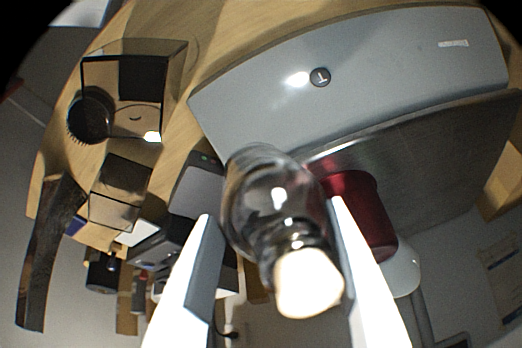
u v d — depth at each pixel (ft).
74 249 2.320
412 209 0.916
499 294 1.069
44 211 0.618
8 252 1.174
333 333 1.718
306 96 0.503
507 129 0.431
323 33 0.390
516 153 0.555
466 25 0.238
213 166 0.867
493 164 0.633
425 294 1.468
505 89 0.309
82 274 2.336
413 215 0.978
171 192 1.033
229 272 1.439
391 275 0.686
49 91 1.662
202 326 0.169
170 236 1.056
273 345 1.916
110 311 2.575
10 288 1.078
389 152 0.566
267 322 2.053
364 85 0.461
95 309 2.335
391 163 0.611
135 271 2.531
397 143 0.533
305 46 0.420
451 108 0.410
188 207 1.020
